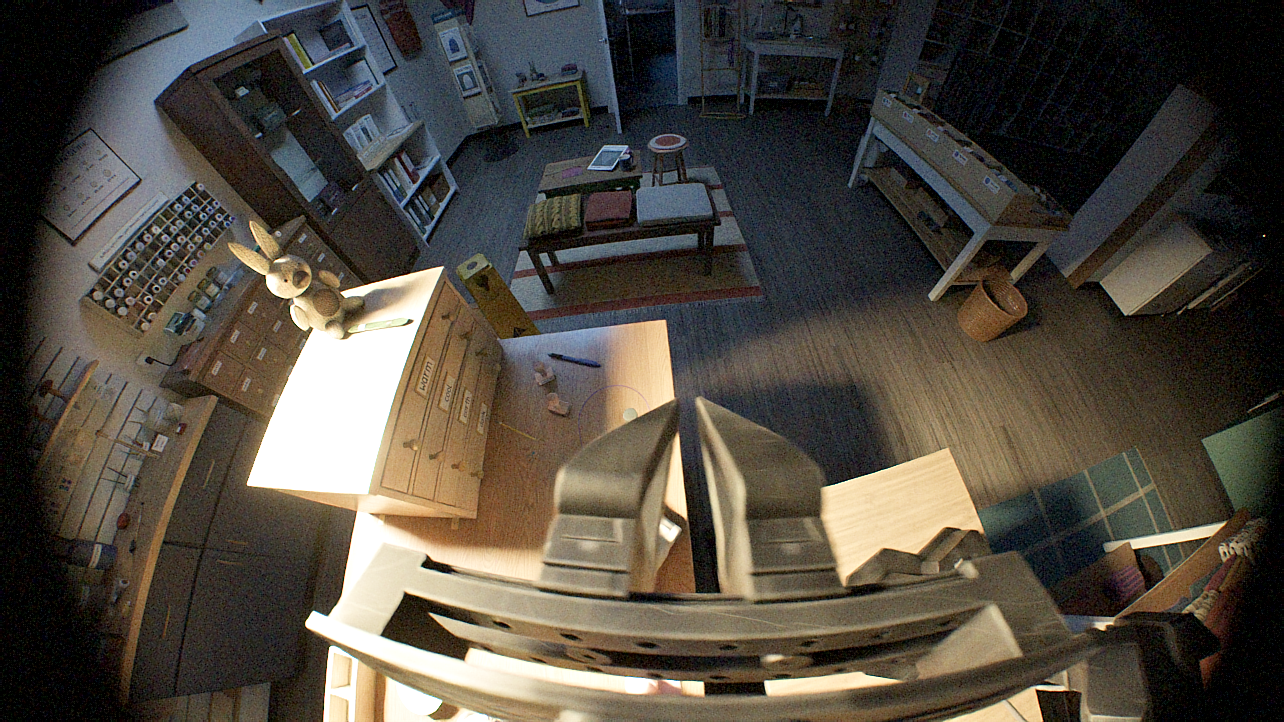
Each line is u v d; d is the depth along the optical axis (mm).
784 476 68
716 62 3362
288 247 1315
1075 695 536
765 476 68
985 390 1498
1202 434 1042
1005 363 1567
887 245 2142
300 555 1142
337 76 1726
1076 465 1193
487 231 2585
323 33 1467
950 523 465
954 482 500
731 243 2218
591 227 1717
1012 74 2607
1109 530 980
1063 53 2222
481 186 3067
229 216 1105
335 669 377
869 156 2442
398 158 2193
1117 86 2168
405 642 50
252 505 967
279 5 1099
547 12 2728
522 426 660
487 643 64
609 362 724
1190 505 875
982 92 2830
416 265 2466
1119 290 1569
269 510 1042
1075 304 1746
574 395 688
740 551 68
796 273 2037
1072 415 1335
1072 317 1687
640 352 731
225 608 724
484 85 2724
